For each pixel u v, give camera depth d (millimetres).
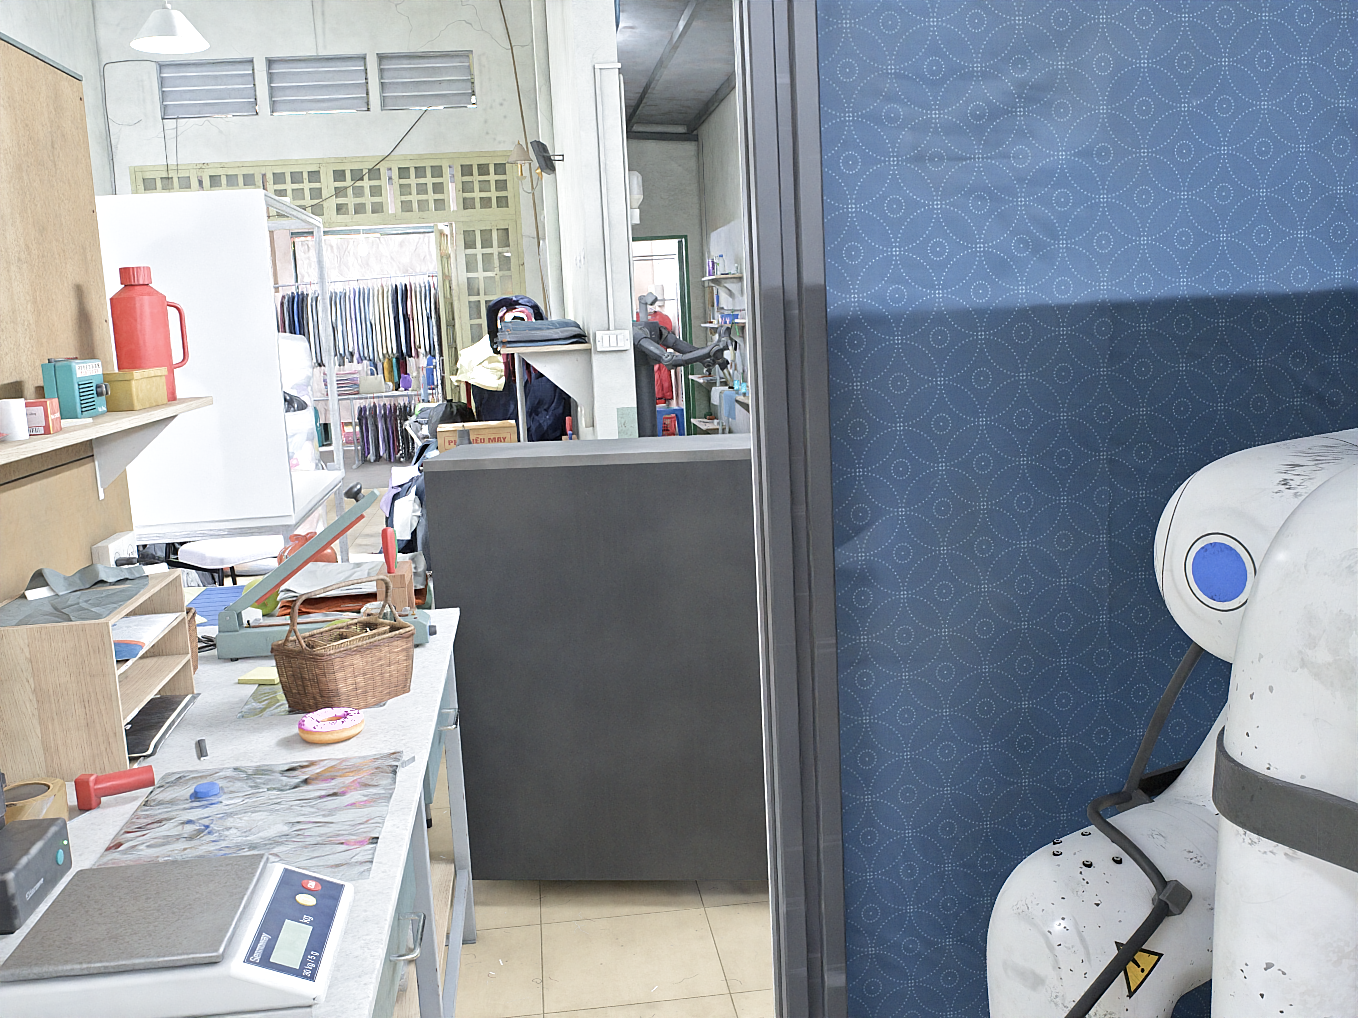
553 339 4759
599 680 3002
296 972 1193
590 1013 2633
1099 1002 506
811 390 734
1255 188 792
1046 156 771
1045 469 802
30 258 2307
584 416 4941
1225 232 794
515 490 2948
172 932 1206
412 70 10800
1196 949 523
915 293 774
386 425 13031
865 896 831
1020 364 789
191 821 1701
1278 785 281
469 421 6920
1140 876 524
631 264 4626
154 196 3490
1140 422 805
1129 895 516
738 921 2997
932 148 762
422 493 6078
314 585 3073
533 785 3064
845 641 802
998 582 809
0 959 1341
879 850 827
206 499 3632
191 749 1997
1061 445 801
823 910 786
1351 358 817
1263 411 815
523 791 3069
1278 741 282
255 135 10641
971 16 753
